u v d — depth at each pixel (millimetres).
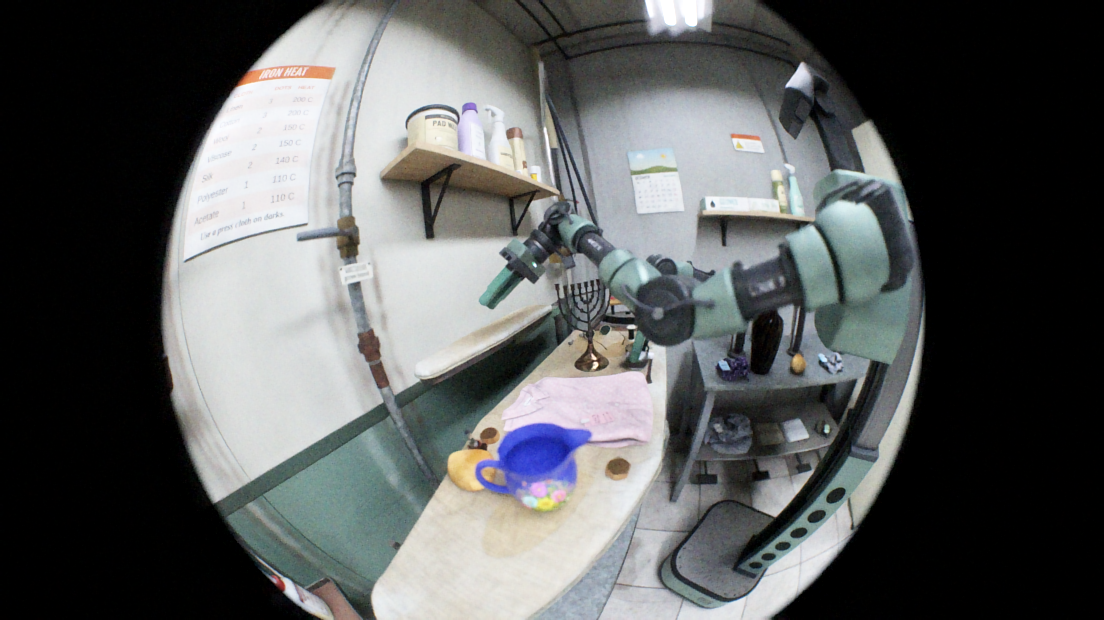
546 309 773
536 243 475
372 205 379
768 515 365
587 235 422
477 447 388
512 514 258
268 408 178
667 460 1143
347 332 351
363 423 357
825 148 104
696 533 481
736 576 199
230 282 122
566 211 457
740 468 855
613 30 656
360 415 356
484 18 482
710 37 417
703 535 457
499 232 782
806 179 551
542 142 1063
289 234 226
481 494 298
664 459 1159
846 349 131
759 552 191
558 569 165
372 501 321
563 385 581
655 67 741
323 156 246
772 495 555
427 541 197
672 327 271
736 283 202
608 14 505
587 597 225
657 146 954
